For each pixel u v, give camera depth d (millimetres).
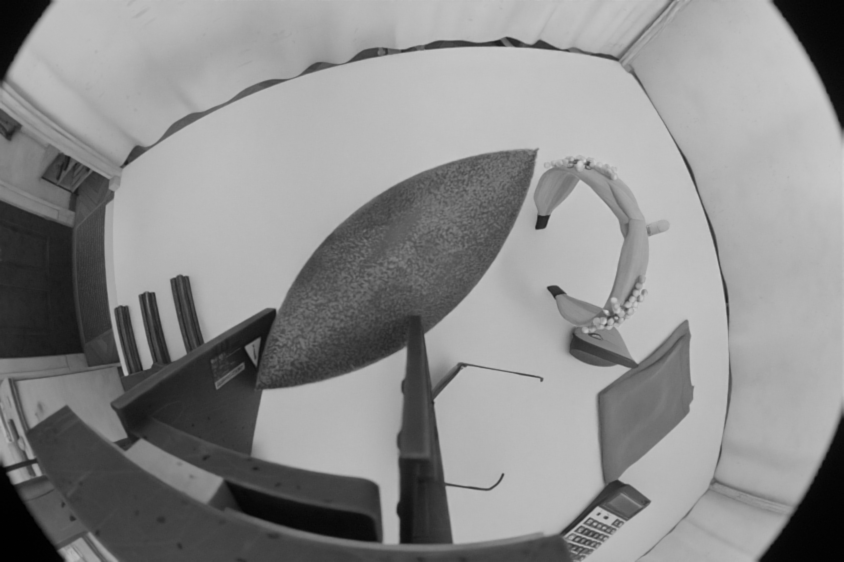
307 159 311
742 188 263
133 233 275
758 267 262
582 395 306
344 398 282
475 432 289
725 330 356
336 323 96
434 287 109
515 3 284
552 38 373
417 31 321
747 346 294
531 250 322
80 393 529
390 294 103
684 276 351
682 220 367
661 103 383
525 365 304
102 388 691
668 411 306
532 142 344
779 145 128
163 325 267
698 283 355
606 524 264
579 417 302
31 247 524
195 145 300
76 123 143
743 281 316
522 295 314
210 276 283
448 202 108
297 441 269
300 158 310
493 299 310
